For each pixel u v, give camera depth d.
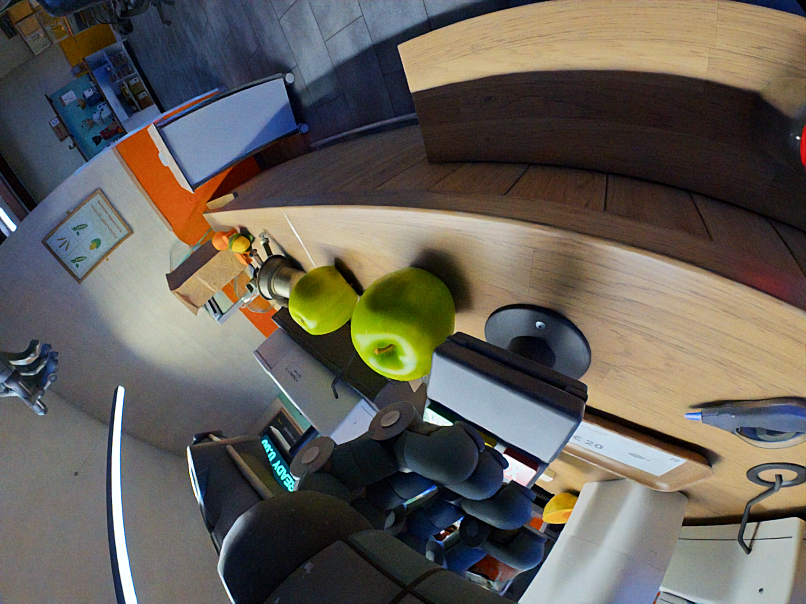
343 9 0.628
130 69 1.952
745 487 0.076
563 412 0.084
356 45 0.759
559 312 0.153
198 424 2.312
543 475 0.391
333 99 1.078
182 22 0.976
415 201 0.187
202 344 2.170
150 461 1.682
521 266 0.151
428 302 0.180
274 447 0.399
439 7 0.493
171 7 0.851
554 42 0.137
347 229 0.260
